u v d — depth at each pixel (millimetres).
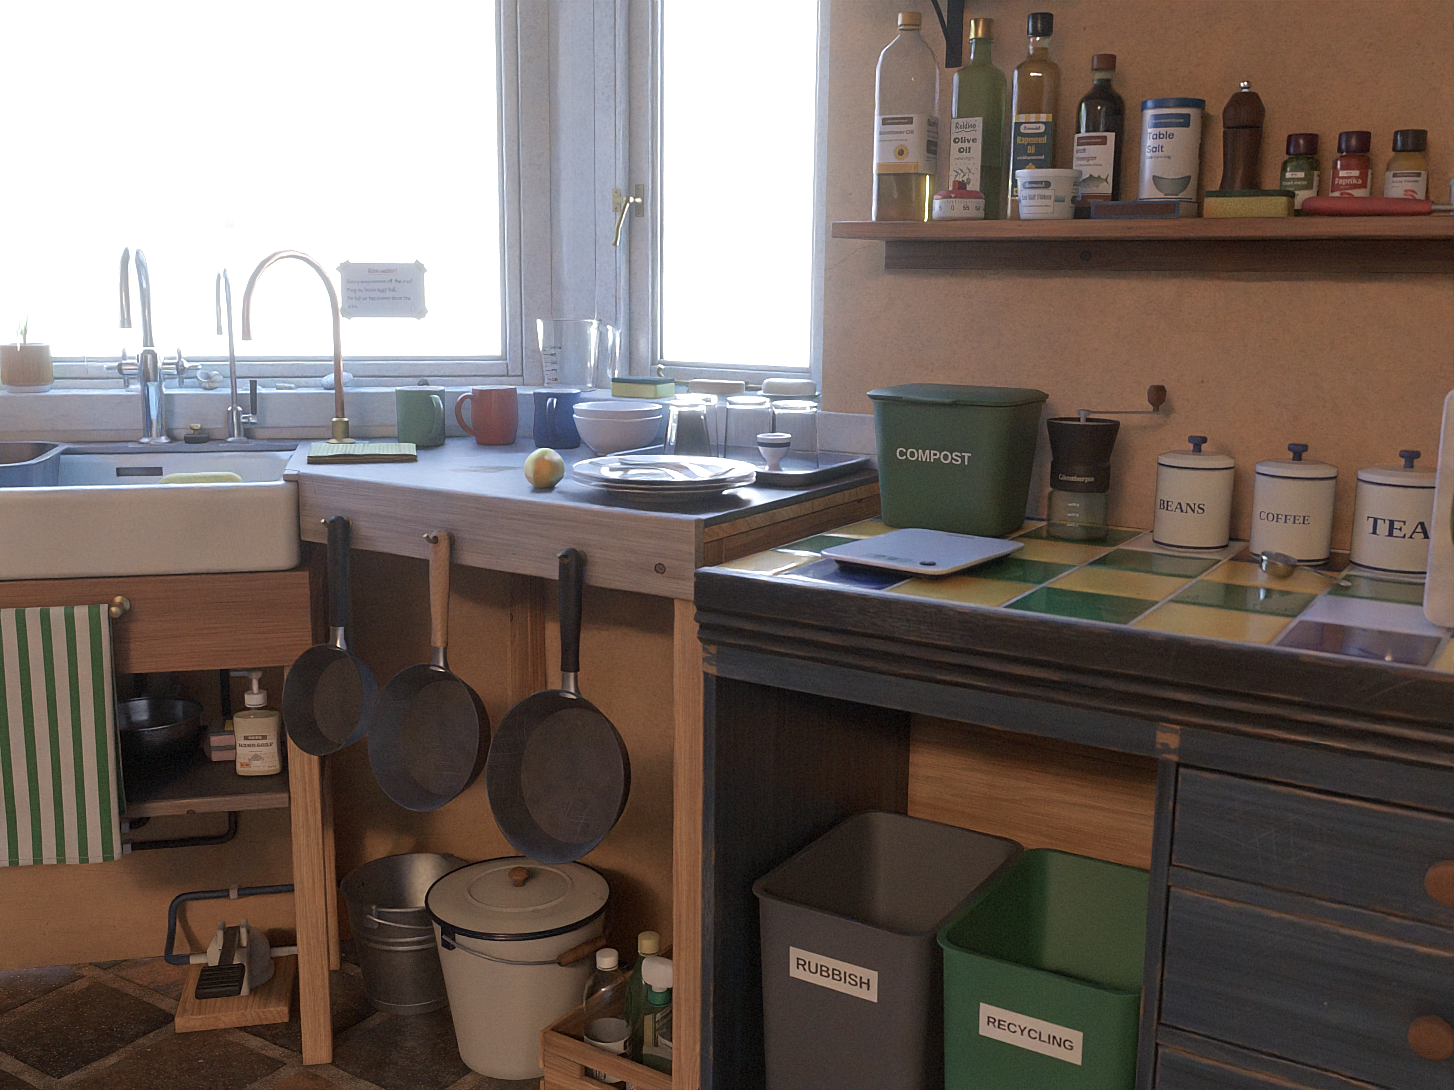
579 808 1836
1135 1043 1555
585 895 2247
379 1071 2241
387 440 2466
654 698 2477
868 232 1920
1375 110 1742
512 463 2191
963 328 2070
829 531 1917
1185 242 1866
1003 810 2131
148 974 2540
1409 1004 1322
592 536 1793
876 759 2098
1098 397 1979
